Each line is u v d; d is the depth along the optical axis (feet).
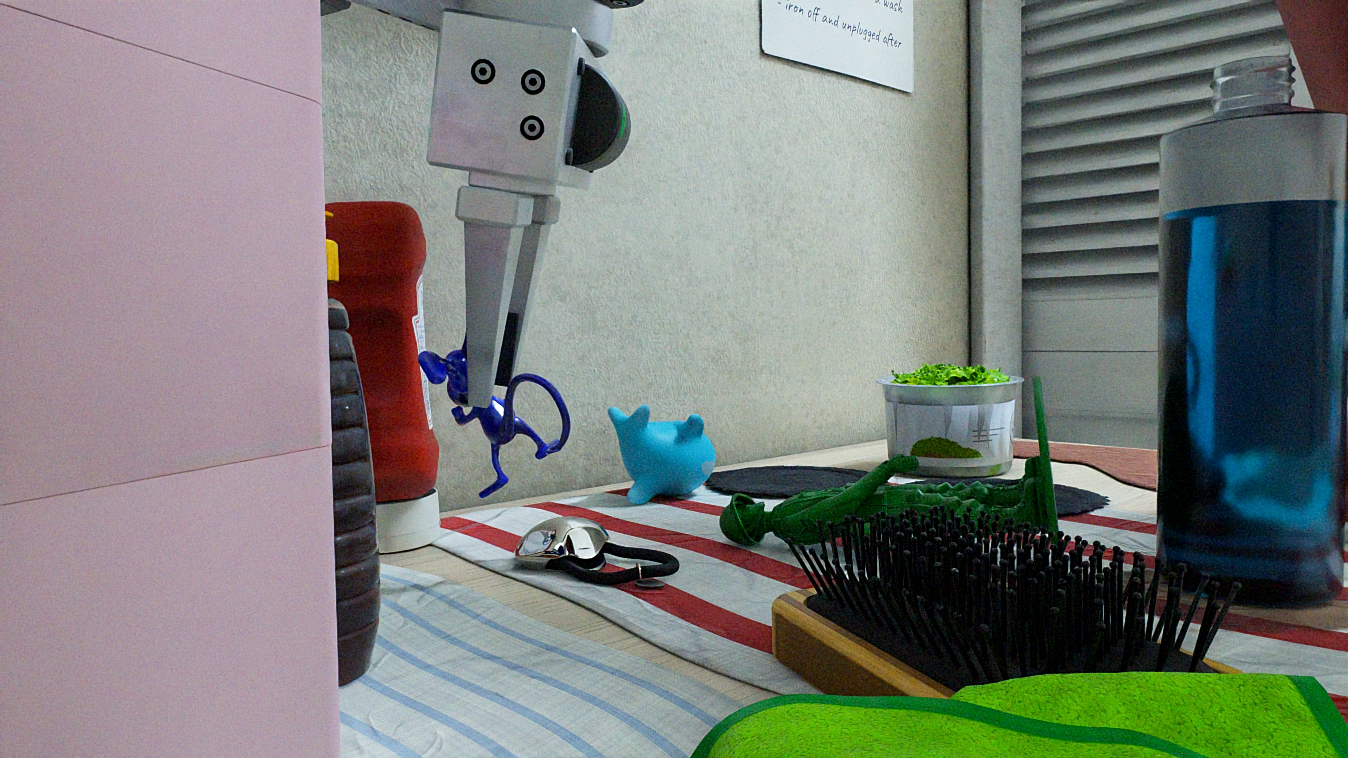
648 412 1.746
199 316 0.542
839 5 2.539
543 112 1.029
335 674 0.656
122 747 0.498
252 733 0.582
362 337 1.384
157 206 0.516
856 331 2.643
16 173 0.444
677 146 2.177
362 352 1.386
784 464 2.273
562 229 1.968
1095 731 0.573
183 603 0.534
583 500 1.837
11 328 0.442
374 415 1.384
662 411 2.167
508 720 0.821
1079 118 3.028
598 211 2.029
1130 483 1.889
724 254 2.288
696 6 2.205
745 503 1.464
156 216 0.515
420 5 1.128
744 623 1.071
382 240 1.367
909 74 2.762
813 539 1.381
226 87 0.560
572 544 1.309
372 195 1.691
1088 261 3.057
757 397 2.379
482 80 1.025
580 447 2.014
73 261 0.470
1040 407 1.187
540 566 1.304
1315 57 1.486
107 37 0.487
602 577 1.231
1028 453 2.288
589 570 1.250
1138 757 0.544
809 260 2.500
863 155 2.644
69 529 0.470
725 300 2.294
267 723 0.594
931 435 2.021
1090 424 3.071
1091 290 3.044
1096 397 3.028
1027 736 0.569
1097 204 3.043
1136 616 0.652
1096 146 3.060
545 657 0.969
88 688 0.480
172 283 0.525
